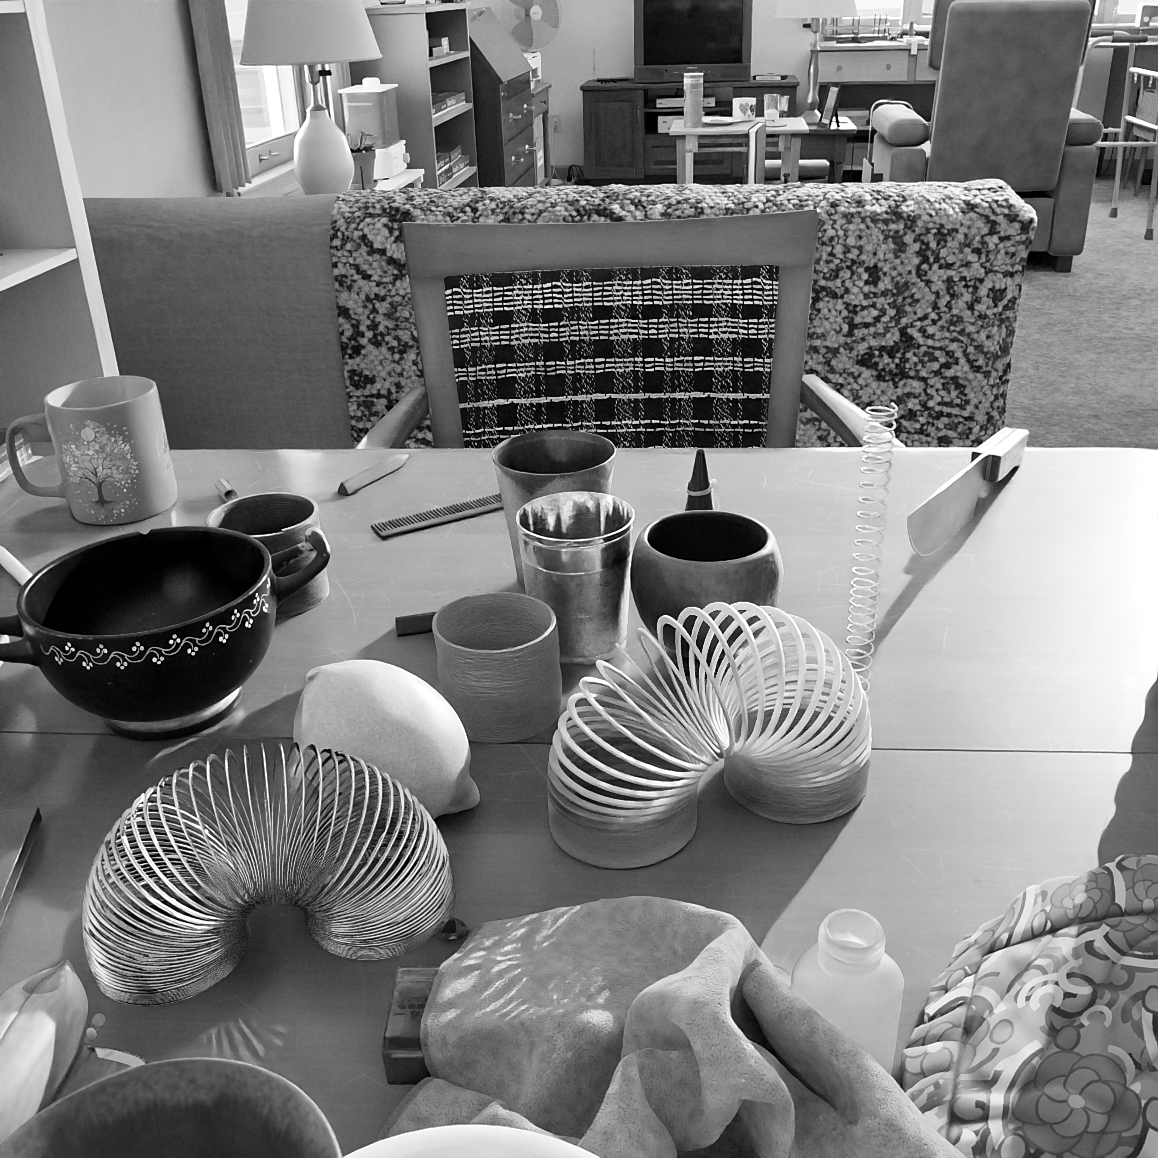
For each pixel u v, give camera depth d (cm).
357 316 213.1
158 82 279.8
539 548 68.9
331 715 55.2
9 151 179.4
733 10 647.2
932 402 207.6
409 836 56.1
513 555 80.6
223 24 304.3
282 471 103.6
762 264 144.6
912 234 195.3
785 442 148.4
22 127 177.4
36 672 73.8
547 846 57.4
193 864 54.1
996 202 194.2
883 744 64.1
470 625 68.9
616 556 69.5
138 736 66.4
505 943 48.9
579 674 71.6
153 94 277.5
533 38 714.0
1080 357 374.1
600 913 49.4
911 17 690.5
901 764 62.4
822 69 650.9
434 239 143.7
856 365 205.7
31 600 65.7
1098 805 58.8
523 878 55.4
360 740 54.8
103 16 253.6
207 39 293.4
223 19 303.8
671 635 68.0
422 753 55.6
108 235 212.7
